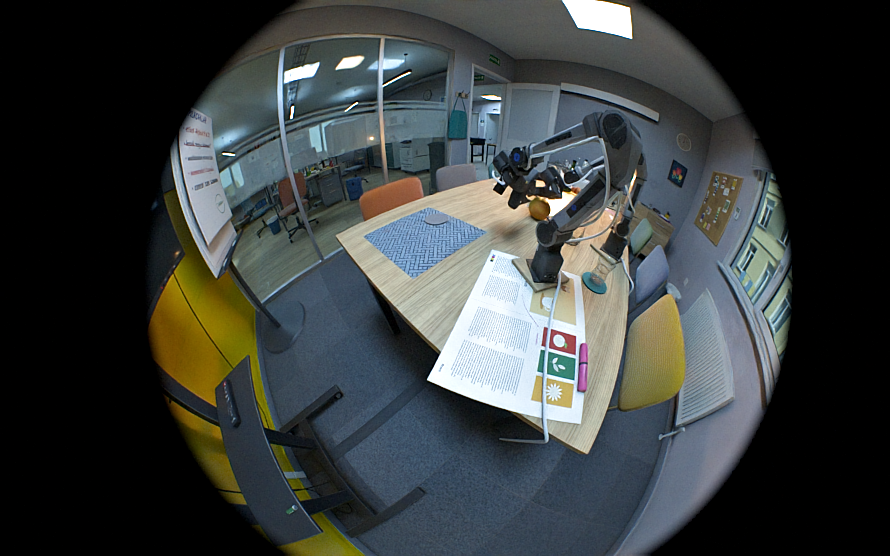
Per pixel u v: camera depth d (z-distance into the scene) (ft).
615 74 2.929
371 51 3.384
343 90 7.491
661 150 3.846
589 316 1.344
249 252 5.816
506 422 1.963
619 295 1.532
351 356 3.252
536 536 0.857
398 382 3.031
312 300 4.141
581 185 4.204
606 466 1.659
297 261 5.314
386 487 1.571
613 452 1.835
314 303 4.079
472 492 1.683
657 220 5.043
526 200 1.984
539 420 0.814
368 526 0.755
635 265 6.298
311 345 3.227
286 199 4.944
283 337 3.091
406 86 9.604
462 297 1.440
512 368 1.049
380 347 3.499
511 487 1.728
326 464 1.393
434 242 1.936
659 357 1.027
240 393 0.545
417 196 3.440
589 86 4.320
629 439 1.923
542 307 1.398
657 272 1.886
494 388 0.959
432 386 3.050
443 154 7.998
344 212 8.253
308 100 6.222
